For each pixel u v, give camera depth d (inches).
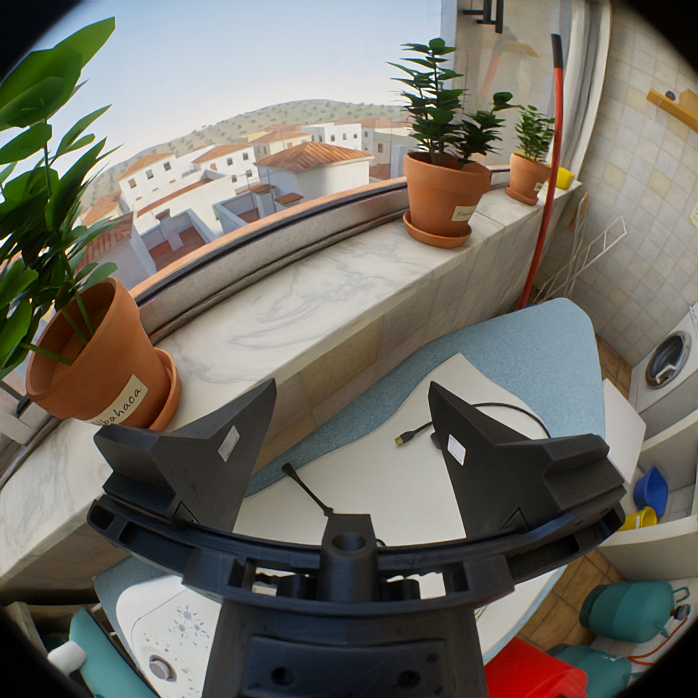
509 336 13.98
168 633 3.22
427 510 8.70
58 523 3.62
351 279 10.25
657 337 38.10
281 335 8.55
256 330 8.72
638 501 25.03
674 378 25.63
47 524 3.37
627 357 49.72
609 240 41.25
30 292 2.27
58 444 5.48
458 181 8.50
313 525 8.51
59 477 4.70
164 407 6.09
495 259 23.66
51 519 3.57
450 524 8.27
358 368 16.83
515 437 2.82
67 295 3.42
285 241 10.45
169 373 7.44
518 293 59.45
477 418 3.38
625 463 22.57
